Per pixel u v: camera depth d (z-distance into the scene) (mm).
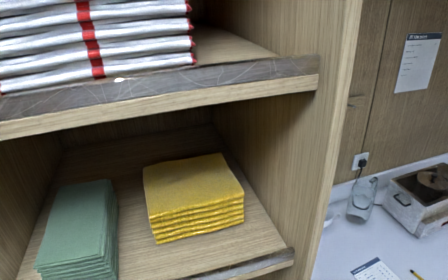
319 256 1097
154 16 313
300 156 392
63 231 441
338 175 1302
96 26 300
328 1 266
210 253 493
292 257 471
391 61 1071
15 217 488
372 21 958
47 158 695
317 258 1090
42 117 244
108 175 708
